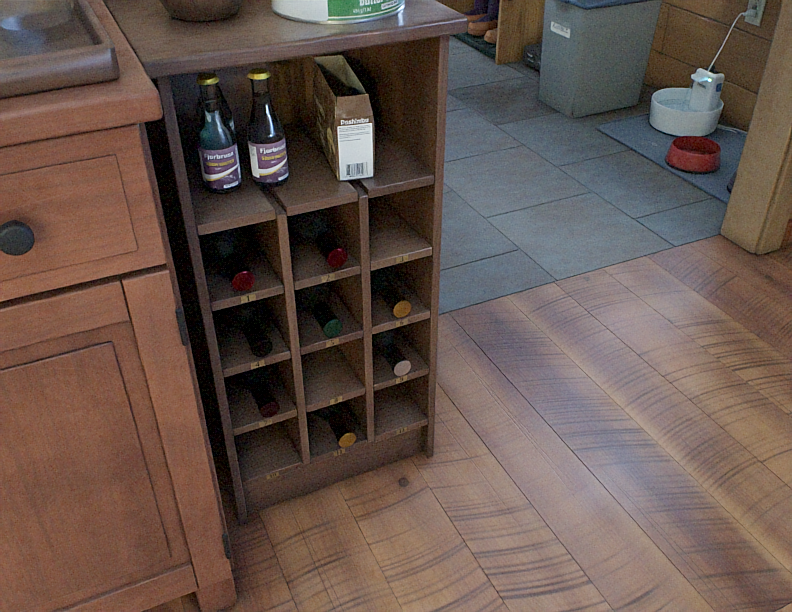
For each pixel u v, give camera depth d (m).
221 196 1.119
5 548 0.980
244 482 1.353
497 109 3.035
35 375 0.869
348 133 1.115
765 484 1.487
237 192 1.129
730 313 1.935
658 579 1.319
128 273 0.862
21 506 0.956
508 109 3.034
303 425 1.338
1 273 0.784
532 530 1.400
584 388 1.709
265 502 1.430
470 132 2.856
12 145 0.728
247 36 0.965
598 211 2.363
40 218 0.771
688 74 3.037
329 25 1.002
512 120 2.945
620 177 2.549
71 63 0.726
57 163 0.752
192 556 1.134
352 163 1.143
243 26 0.999
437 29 1.024
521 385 1.717
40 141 0.736
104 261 0.828
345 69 1.247
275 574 1.327
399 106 1.231
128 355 0.913
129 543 1.070
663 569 1.335
